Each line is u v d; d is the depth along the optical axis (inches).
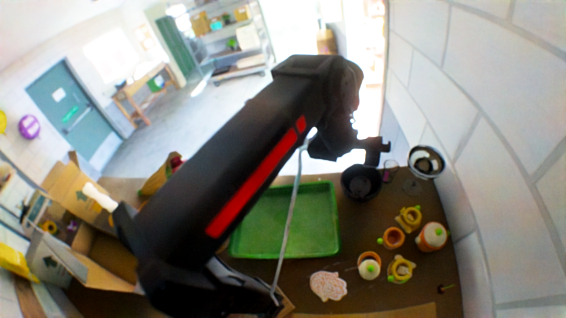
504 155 8.33
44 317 8.08
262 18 121.04
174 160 27.07
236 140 5.45
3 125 39.51
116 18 112.97
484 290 7.75
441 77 16.42
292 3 166.13
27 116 52.82
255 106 6.38
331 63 6.86
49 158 71.74
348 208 21.21
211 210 4.44
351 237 18.79
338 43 97.49
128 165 106.45
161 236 3.90
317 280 16.42
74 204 26.48
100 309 16.84
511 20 4.91
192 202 4.37
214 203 4.47
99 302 17.71
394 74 30.93
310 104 6.64
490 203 9.74
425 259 14.33
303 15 176.67
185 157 94.48
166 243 3.79
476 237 10.93
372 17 106.38
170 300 3.22
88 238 25.66
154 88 154.55
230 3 114.37
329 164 68.83
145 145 116.58
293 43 176.81
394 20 24.64
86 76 96.52
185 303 3.64
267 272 18.55
